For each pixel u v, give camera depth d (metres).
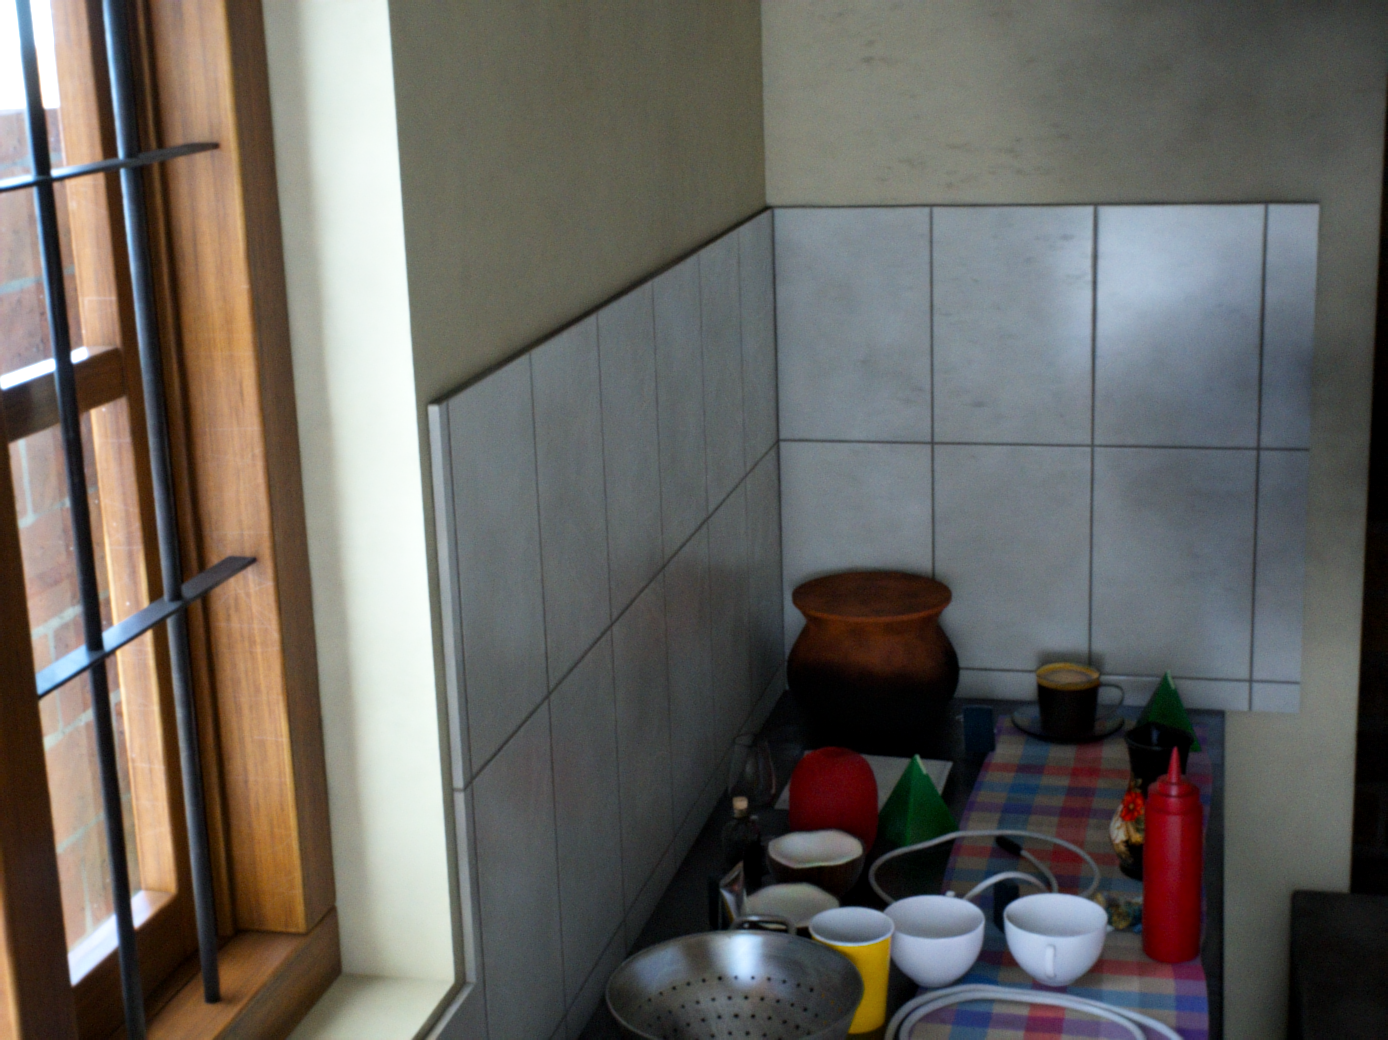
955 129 2.647
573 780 1.930
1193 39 2.556
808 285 2.729
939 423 2.735
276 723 1.574
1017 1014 1.980
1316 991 2.515
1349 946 2.623
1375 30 2.508
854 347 2.736
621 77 2.058
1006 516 2.746
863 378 2.743
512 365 1.732
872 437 2.760
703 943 1.961
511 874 1.765
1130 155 2.607
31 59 1.250
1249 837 2.790
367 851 1.655
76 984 1.427
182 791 1.564
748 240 2.583
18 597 1.212
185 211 1.487
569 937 1.931
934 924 2.085
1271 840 2.784
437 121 1.581
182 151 1.418
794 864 2.191
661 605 2.222
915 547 2.784
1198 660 2.736
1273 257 2.589
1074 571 2.744
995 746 2.627
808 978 1.937
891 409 2.745
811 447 2.783
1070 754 2.609
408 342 1.541
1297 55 2.534
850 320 2.728
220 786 1.592
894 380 2.735
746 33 2.587
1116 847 2.251
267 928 1.620
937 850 2.347
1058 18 2.586
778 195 2.719
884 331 2.722
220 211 1.481
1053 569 2.749
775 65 2.678
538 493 1.807
